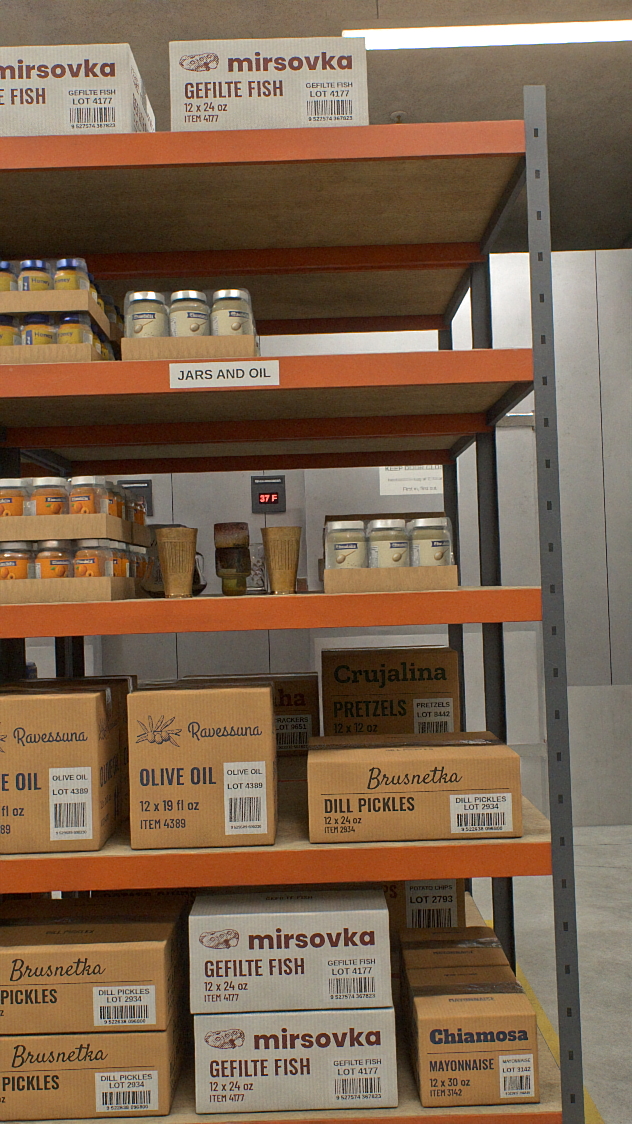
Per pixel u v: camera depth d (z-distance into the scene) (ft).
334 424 7.584
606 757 13.462
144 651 13.504
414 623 5.659
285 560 6.085
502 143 5.720
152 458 9.611
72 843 5.709
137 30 11.837
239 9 11.473
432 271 8.310
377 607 5.661
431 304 9.298
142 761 5.718
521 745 13.123
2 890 5.627
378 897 5.935
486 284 7.663
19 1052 5.678
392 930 8.093
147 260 7.613
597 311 13.601
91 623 5.660
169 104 13.649
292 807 6.688
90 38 11.977
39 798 5.709
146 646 13.505
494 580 7.612
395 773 5.716
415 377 5.690
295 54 5.800
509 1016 5.686
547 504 5.663
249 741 5.714
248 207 6.782
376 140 5.721
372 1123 5.596
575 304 13.606
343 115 5.799
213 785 5.707
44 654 13.201
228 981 5.684
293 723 8.669
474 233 7.435
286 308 9.274
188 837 5.705
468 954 6.591
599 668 13.494
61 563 5.767
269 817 5.708
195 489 13.553
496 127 5.722
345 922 5.698
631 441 13.563
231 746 5.712
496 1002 5.836
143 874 5.628
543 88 5.717
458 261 7.624
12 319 5.837
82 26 11.721
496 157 6.113
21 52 5.809
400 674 8.580
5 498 5.766
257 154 5.720
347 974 5.690
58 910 6.386
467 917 8.833
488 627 7.604
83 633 5.659
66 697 5.730
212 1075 5.678
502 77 13.214
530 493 13.250
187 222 7.024
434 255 7.612
